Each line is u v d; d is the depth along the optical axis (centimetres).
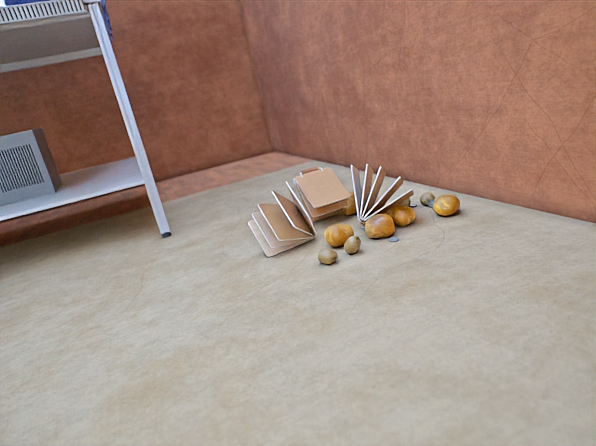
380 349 83.6
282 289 115.7
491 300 91.3
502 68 126.5
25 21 152.9
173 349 99.3
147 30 302.2
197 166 329.8
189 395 82.8
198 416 76.9
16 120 287.5
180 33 309.1
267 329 98.7
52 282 160.1
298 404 74.4
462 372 73.4
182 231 187.2
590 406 62.1
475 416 64.5
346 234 132.5
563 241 108.6
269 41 288.4
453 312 90.0
